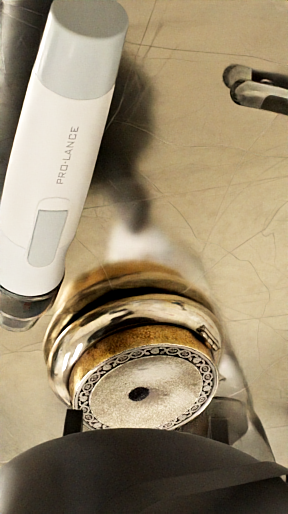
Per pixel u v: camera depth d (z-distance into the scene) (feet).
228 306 0.941
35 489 0.667
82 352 0.896
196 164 0.817
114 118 0.769
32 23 0.698
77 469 0.673
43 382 0.959
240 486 0.676
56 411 0.993
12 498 0.671
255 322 0.965
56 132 0.659
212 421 0.820
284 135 0.816
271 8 0.731
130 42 0.726
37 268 0.762
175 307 0.894
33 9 0.691
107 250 0.861
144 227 0.852
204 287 0.917
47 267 0.772
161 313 0.889
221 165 0.824
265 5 0.728
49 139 0.665
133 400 0.927
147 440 0.702
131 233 0.853
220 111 0.786
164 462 0.678
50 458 0.695
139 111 0.770
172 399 0.936
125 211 0.835
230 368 1.004
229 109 0.787
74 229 0.753
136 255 0.872
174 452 0.690
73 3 0.621
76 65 0.618
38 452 0.711
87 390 0.897
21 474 0.692
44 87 0.640
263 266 0.915
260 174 0.839
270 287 0.936
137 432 0.715
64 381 0.919
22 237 0.739
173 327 0.895
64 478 0.668
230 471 0.658
